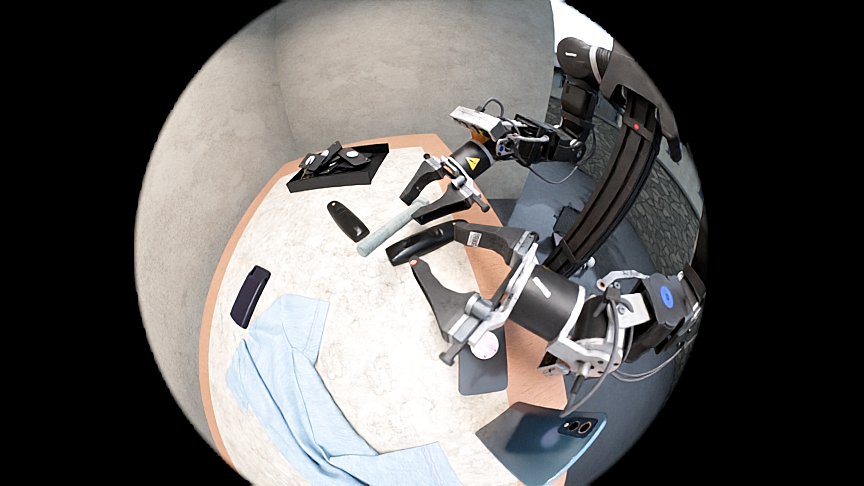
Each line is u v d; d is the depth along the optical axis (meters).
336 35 0.333
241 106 0.284
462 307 0.126
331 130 0.926
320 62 0.478
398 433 0.141
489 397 0.170
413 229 0.353
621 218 0.156
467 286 0.276
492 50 0.514
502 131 0.174
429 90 0.807
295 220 0.390
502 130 0.173
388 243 0.333
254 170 0.558
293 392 0.153
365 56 0.537
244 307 0.220
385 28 0.373
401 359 0.210
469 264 0.301
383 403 0.170
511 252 0.165
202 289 0.251
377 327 0.238
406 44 0.504
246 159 0.476
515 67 0.598
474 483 0.070
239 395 0.112
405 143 0.686
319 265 0.304
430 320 0.245
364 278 0.288
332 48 0.416
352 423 0.145
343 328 0.235
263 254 0.323
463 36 0.445
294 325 0.219
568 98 0.153
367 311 0.253
